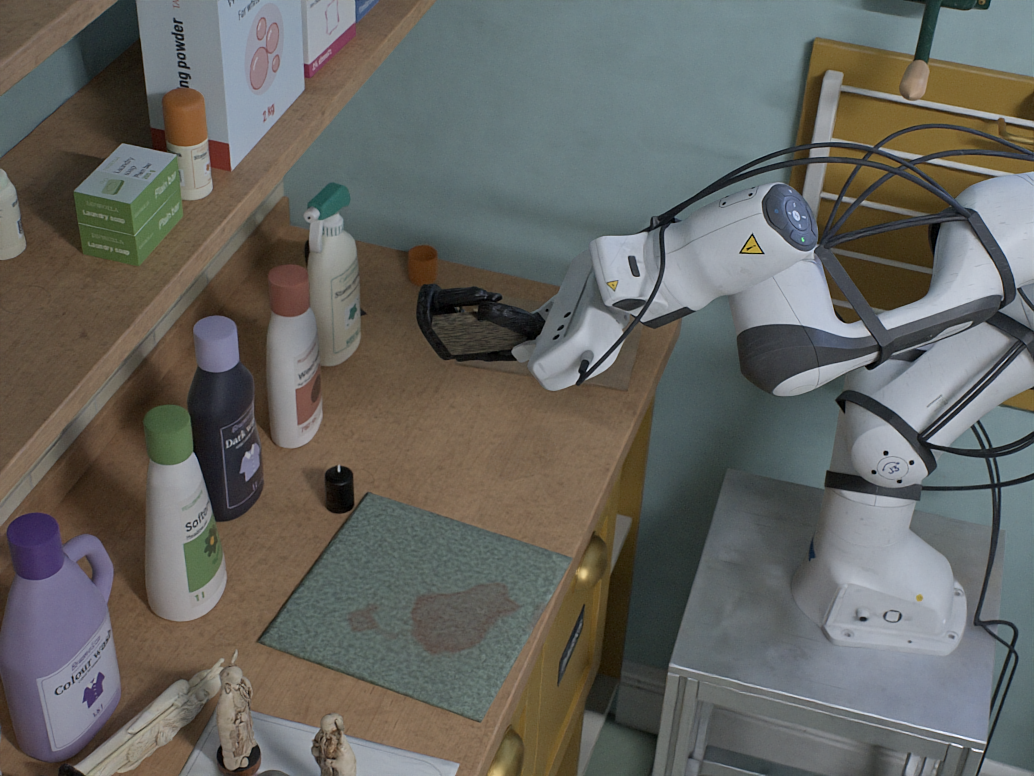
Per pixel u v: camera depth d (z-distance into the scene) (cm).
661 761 215.2
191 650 181.3
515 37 216.0
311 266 211.7
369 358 223.0
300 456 206.9
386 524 197.2
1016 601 245.8
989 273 156.6
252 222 235.8
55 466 196.4
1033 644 249.8
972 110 197.3
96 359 145.5
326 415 213.3
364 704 176.3
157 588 181.7
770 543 220.9
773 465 245.4
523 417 214.5
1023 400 221.9
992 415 227.2
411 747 172.0
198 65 163.7
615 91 216.0
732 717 279.2
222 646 181.9
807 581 210.1
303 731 173.0
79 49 181.4
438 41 220.2
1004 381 181.7
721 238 149.3
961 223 158.3
